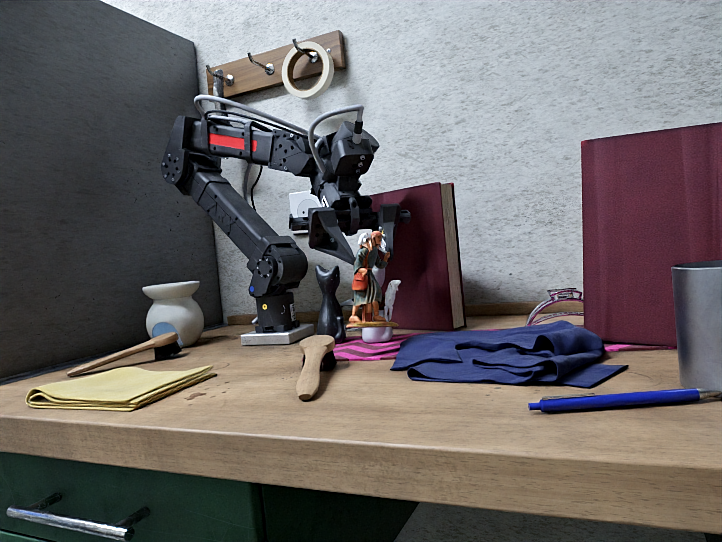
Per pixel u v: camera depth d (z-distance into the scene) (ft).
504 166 2.949
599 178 1.880
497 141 2.954
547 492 1.048
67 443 1.643
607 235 1.878
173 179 2.974
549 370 1.588
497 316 2.919
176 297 2.863
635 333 1.846
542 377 1.527
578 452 1.037
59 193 2.731
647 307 1.816
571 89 2.778
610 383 1.470
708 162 1.671
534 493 1.059
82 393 1.816
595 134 2.746
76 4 2.900
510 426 1.217
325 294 2.519
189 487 1.576
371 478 1.209
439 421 1.300
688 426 1.109
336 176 2.428
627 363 1.663
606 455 1.010
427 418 1.331
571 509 1.031
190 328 2.862
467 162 3.032
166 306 2.838
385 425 1.310
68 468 1.802
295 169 2.534
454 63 3.021
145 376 2.069
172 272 3.411
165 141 3.438
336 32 3.245
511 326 2.554
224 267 3.805
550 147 2.842
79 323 2.780
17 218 2.522
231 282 3.789
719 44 2.495
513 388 1.517
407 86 3.146
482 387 1.559
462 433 1.203
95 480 1.749
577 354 1.641
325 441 1.254
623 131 2.692
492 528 3.127
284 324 2.751
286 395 1.687
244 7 3.576
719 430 1.071
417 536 3.332
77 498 1.794
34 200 2.605
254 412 1.532
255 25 3.551
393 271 2.795
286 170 2.597
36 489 1.885
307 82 3.419
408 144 3.169
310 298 3.528
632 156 1.806
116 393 1.779
